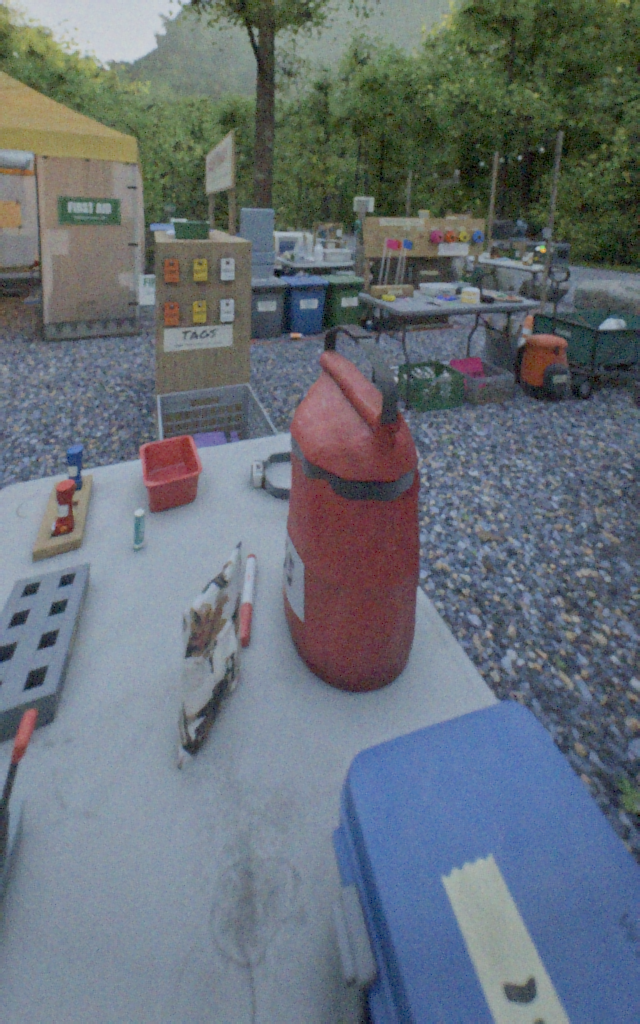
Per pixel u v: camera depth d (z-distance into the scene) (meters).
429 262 4.844
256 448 1.097
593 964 0.334
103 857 0.452
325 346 0.732
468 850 0.369
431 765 0.411
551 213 5.148
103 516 0.860
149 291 4.069
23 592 0.671
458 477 2.180
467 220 3.489
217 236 2.194
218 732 0.533
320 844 0.458
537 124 15.711
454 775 0.406
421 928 0.337
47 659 0.577
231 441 1.659
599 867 0.370
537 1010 0.317
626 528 1.923
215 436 1.677
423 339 4.528
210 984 0.396
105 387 3.152
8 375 3.382
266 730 0.535
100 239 4.197
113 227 4.219
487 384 3.314
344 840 0.391
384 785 0.397
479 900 0.349
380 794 0.392
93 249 4.186
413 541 0.572
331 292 4.674
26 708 0.536
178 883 0.438
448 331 4.889
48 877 0.444
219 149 2.461
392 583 0.557
